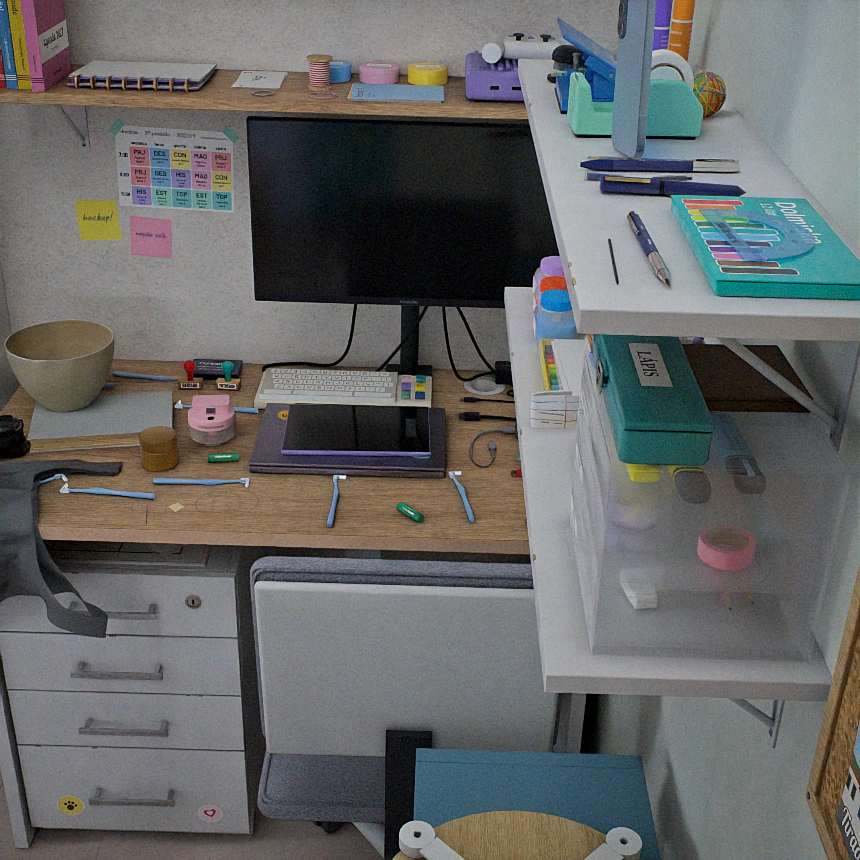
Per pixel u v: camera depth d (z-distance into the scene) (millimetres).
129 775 2112
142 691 2021
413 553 2541
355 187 1986
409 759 1559
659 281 811
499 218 2008
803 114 1030
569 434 1245
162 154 2142
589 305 770
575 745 2049
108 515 1836
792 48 1069
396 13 2022
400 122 1937
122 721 2053
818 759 902
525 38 1959
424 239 2027
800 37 1046
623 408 853
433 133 1942
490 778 1443
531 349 1432
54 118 2116
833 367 932
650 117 1131
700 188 976
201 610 1939
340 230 2022
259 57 2060
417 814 1390
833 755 881
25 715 2050
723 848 1224
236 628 1955
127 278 2256
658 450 844
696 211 909
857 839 822
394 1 2013
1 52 1875
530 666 1489
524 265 2046
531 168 1966
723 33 1334
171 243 2221
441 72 1993
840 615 899
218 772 2105
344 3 2016
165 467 1954
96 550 1962
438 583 1444
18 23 1852
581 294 787
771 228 878
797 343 1026
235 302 2275
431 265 2049
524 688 1511
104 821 2165
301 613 1446
